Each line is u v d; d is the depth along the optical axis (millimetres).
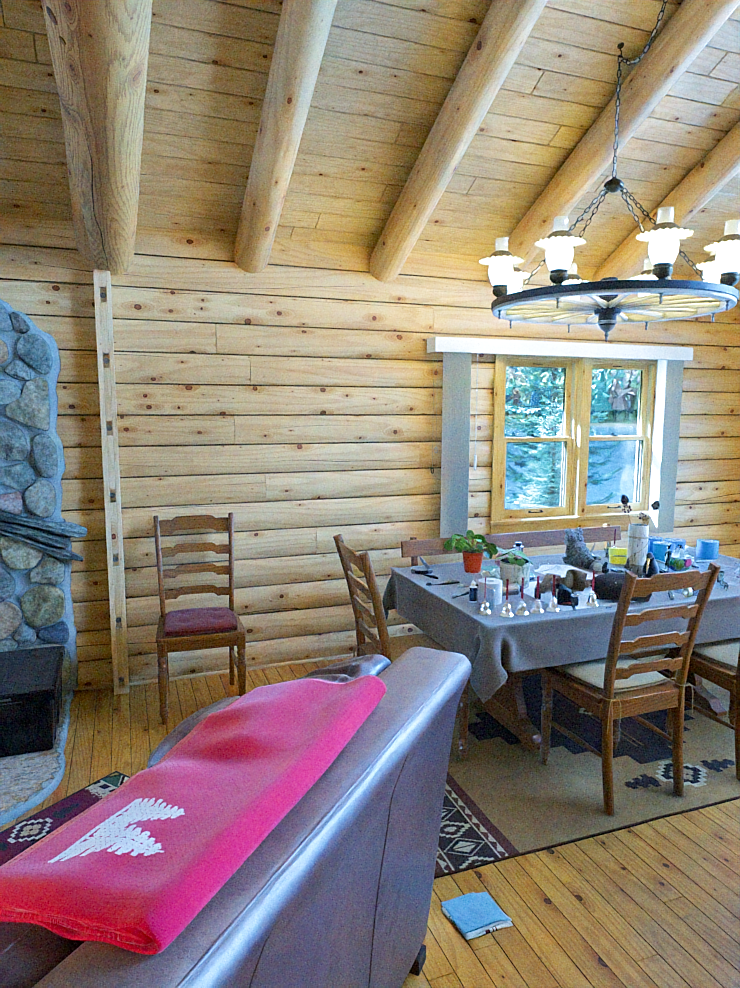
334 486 4346
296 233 4026
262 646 4321
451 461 4487
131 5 1323
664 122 3641
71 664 3874
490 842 2601
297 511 4284
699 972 2014
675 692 2875
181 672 4158
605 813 2789
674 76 3129
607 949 2099
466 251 4440
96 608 3938
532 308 3341
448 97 3180
